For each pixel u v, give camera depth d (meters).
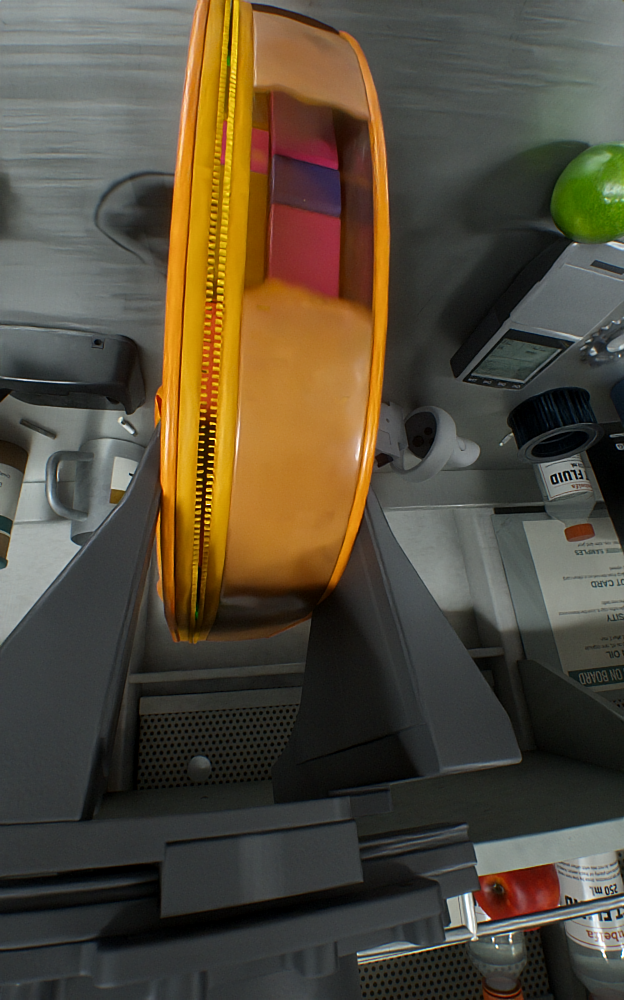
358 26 0.179
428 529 0.706
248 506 0.091
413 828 0.075
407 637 0.085
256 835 0.057
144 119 0.206
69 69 0.184
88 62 0.183
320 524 0.098
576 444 0.489
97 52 0.180
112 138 0.213
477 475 0.635
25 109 0.196
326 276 0.111
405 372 0.413
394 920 0.055
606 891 0.311
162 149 0.220
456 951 0.457
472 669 0.086
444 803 0.353
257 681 0.590
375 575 0.096
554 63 0.193
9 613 0.598
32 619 0.062
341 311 0.088
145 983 0.053
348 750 0.100
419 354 0.390
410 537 0.697
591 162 0.211
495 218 0.270
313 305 0.086
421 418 0.460
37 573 0.625
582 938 0.308
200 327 0.081
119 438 0.488
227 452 0.086
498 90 0.204
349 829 0.062
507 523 0.638
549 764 0.440
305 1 0.170
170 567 0.097
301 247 0.110
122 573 0.071
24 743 0.053
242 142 0.084
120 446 0.483
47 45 0.175
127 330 0.338
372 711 0.091
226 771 0.517
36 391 0.315
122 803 0.415
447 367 0.410
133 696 0.532
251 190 0.110
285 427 0.087
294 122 0.118
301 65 0.095
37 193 0.234
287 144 0.113
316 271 0.111
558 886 0.298
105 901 0.051
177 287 0.079
